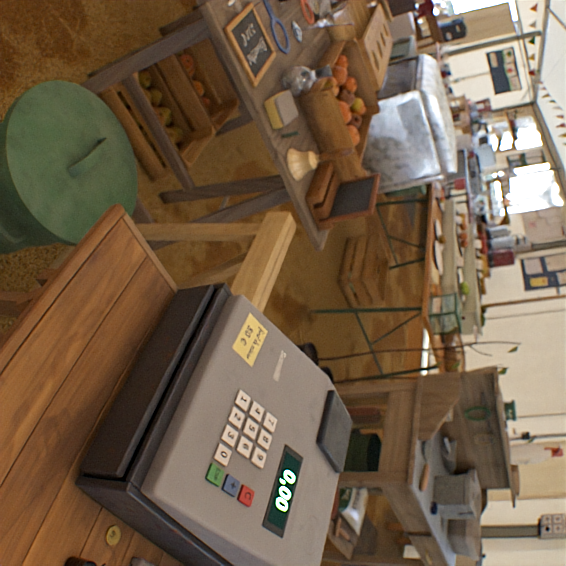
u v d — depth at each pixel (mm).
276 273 1120
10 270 1285
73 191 933
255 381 668
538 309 5800
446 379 2025
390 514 4066
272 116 1138
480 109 9629
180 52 2035
